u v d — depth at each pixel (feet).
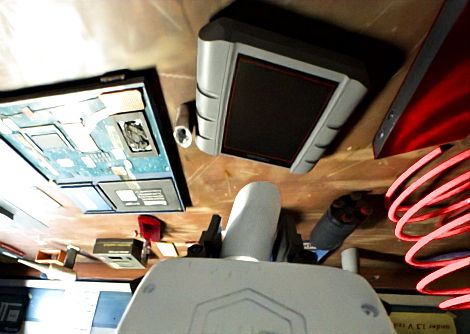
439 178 1.083
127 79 0.761
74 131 0.961
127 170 1.167
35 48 0.720
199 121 0.827
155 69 0.747
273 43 0.606
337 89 0.685
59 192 1.461
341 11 0.585
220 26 0.586
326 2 0.572
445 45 0.552
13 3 0.624
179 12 0.613
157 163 1.102
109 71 0.765
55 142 1.027
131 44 0.689
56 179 1.290
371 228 1.551
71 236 2.122
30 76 0.801
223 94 0.722
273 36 0.613
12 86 0.840
